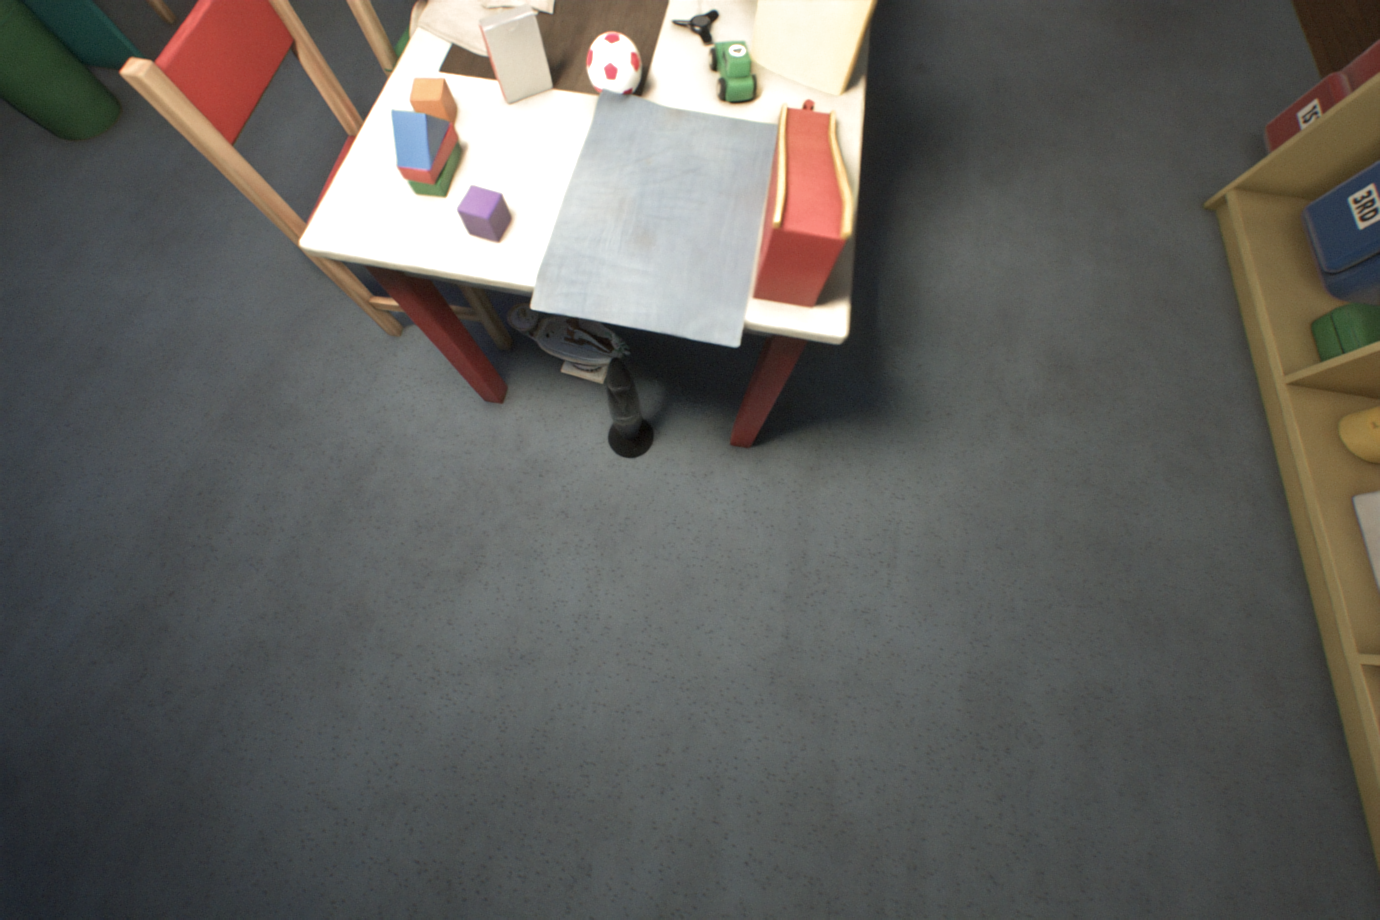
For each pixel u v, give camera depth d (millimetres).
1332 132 1069
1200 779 850
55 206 1221
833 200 466
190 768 828
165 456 1010
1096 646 920
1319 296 1117
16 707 854
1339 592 897
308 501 984
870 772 845
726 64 628
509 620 916
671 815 819
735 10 721
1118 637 926
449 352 850
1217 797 842
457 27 690
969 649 914
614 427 1029
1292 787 849
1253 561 979
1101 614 939
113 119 1312
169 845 793
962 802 832
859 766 847
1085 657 913
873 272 1199
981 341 1139
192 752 836
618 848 802
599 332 953
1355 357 932
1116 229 1259
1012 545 981
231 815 807
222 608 914
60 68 1189
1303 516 990
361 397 1063
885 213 1262
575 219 583
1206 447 1060
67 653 884
